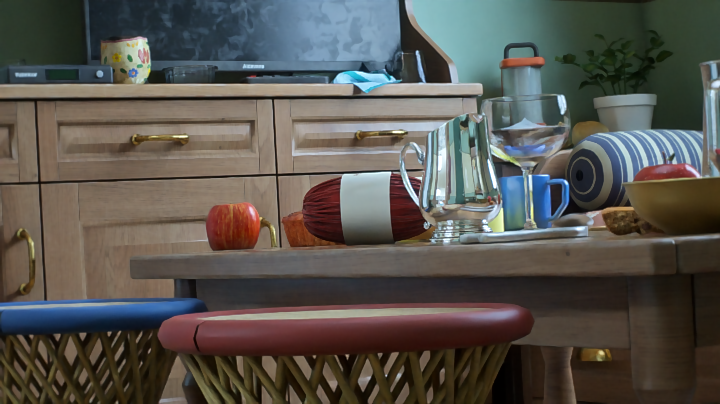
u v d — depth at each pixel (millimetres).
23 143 3048
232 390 1499
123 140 3151
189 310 1908
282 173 3322
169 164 3197
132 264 2213
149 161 3175
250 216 2197
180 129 3217
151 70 3414
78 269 3093
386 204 1951
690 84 4213
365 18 3681
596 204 3546
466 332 1333
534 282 1588
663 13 4285
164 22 3432
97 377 1867
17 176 3040
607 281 1501
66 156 3098
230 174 3263
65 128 3099
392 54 3714
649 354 1441
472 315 1345
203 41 3476
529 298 1596
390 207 1952
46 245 3063
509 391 3717
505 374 3727
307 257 1837
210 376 1387
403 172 1806
